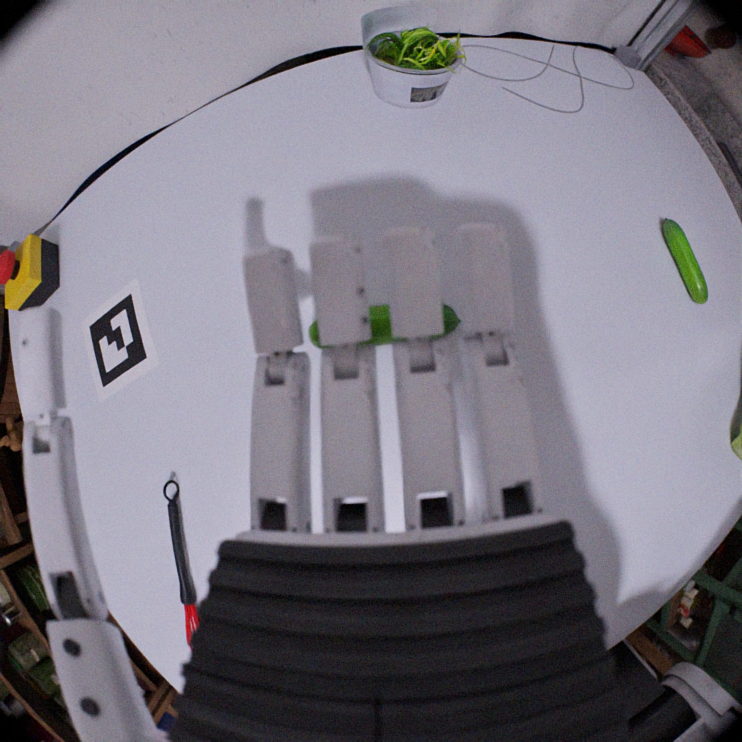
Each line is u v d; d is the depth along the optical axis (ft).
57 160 0.623
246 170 0.830
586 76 0.851
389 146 0.835
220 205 0.828
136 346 0.820
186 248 0.826
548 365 0.833
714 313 0.845
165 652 0.809
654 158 0.850
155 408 0.821
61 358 0.201
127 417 0.819
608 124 0.848
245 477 0.822
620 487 0.833
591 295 0.837
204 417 0.822
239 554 0.179
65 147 0.605
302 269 0.828
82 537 0.165
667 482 0.835
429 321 0.269
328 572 0.171
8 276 0.586
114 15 0.245
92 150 0.720
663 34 0.458
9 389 1.771
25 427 0.164
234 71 0.748
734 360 0.845
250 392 0.824
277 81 0.834
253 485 0.251
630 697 0.642
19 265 0.637
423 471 0.241
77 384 0.817
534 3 0.627
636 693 0.640
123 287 0.822
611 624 0.828
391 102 0.821
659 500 0.834
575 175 0.841
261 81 0.834
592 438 0.833
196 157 0.828
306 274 0.828
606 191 0.842
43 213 0.754
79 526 0.167
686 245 0.750
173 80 0.637
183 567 0.772
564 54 0.852
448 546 0.173
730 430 0.842
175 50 0.519
